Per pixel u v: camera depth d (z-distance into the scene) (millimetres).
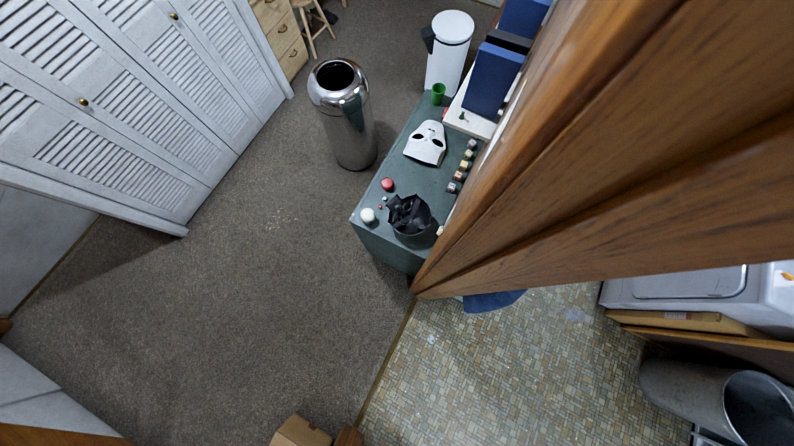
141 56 1387
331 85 1746
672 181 106
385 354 1785
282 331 1840
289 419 1595
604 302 1784
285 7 2076
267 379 1751
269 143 2312
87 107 1289
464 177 1248
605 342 1790
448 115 771
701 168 96
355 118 1617
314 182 2189
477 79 671
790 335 1110
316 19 2769
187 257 2011
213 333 1843
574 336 1804
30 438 1409
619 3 87
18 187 1183
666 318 1418
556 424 1652
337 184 2181
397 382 1734
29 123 1151
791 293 1008
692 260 156
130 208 1632
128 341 1836
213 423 1680
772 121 80
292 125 2366
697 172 97
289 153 2278
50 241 2068
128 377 1768
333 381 1741
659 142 104
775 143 78
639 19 80
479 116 768
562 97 113
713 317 1216
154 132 1602
